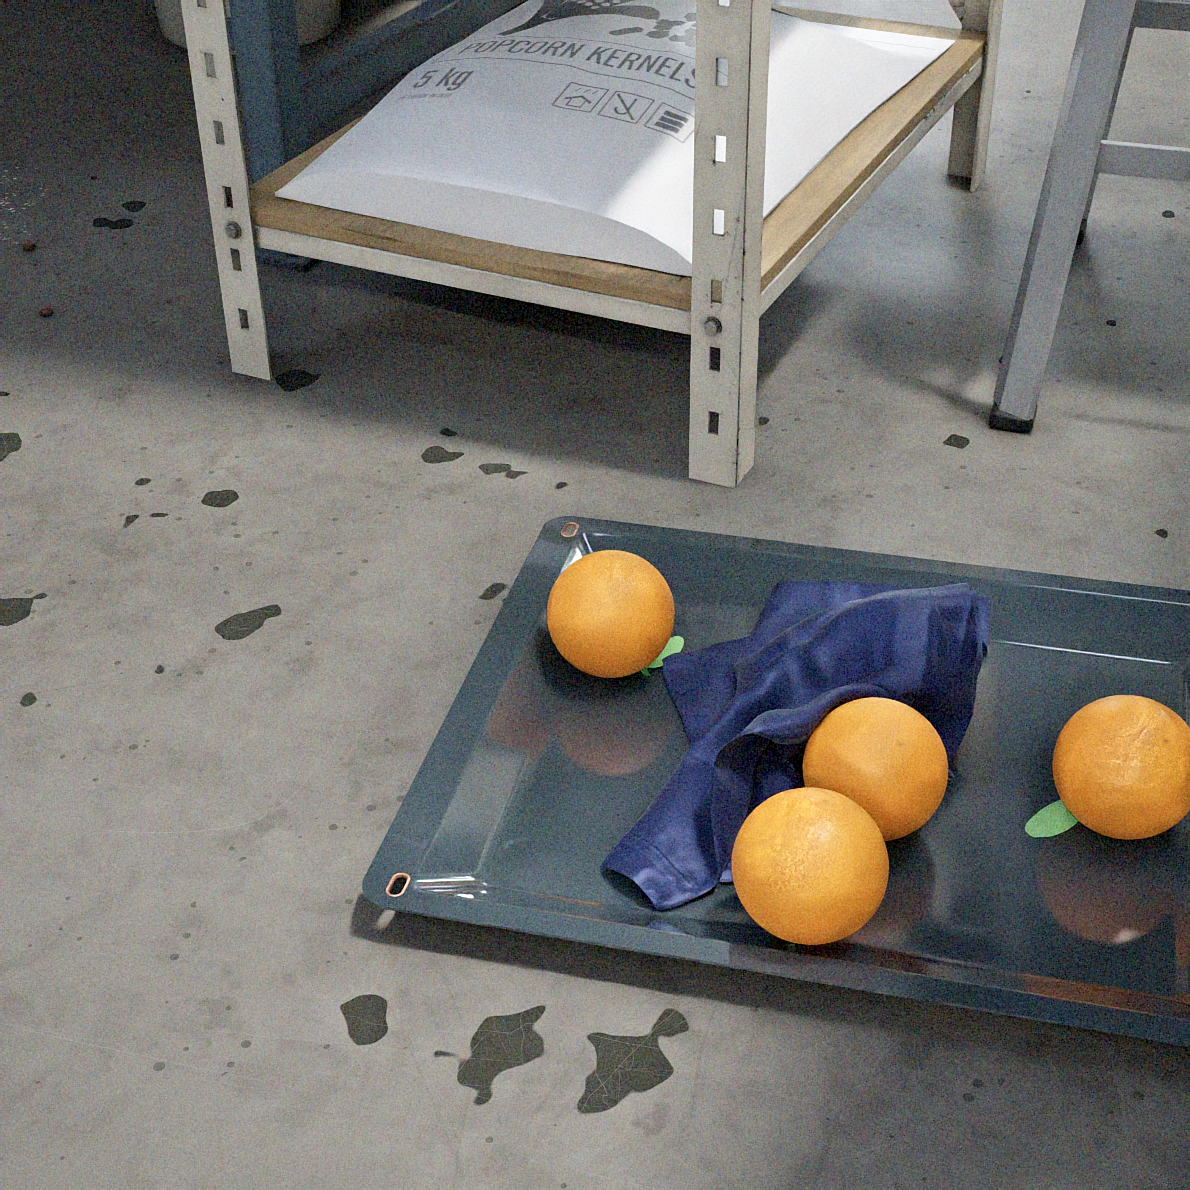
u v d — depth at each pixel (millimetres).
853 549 1294
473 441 1423
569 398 1476
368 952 988
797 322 1577
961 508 1335
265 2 1568
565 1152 881
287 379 1507
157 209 1788
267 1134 892
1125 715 1015
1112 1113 895
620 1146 883
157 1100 910
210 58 1396
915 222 1740
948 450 1402
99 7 2288
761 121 1234
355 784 1098
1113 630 1194
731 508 1340
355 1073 921
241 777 1105
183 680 1183
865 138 1534
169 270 1677
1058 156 1323
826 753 1016
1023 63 2083
